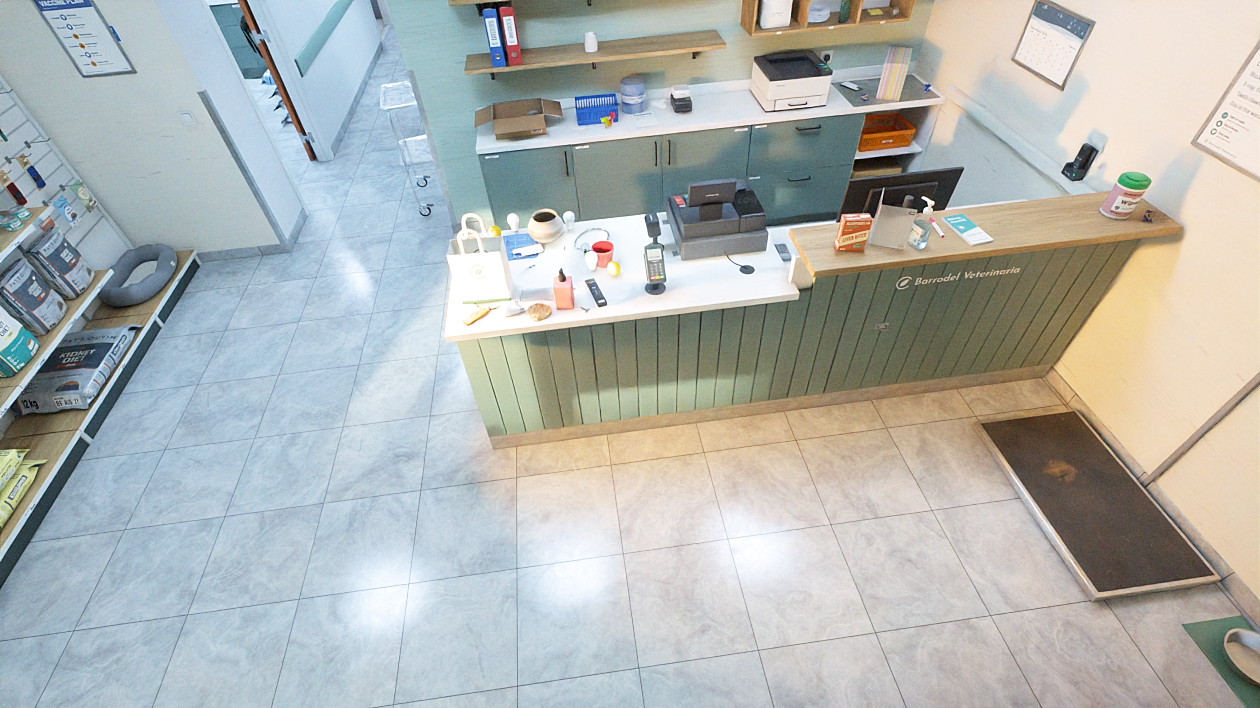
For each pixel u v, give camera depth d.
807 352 2.966
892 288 2.723
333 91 6.018
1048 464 2.914
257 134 4.406
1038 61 3.151
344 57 6.462
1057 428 3.058
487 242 2.585
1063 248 2.674
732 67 4.088
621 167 4.011
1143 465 2.841
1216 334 2.438
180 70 3.695
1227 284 2.373
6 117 3.591
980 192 3.730
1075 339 3.145
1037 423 3.086
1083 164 2.937
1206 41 2.339
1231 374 2.400
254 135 4.361
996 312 2.924
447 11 3.642
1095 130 2.874
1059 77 3.033
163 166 4.100
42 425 3.355
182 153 4.054
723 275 2.721
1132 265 2.770
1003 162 3.502
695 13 3.818
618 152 3.932
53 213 3.833
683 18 3.831
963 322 2.947
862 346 2.984
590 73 4.003
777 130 3.957
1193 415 2.574
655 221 2.740
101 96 3.746
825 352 2.983
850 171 4.247
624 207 4.234
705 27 3.885
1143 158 2.653
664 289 2.665
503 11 3.427
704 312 2.688
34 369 3.141
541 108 4.008
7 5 3.359
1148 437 2.797
